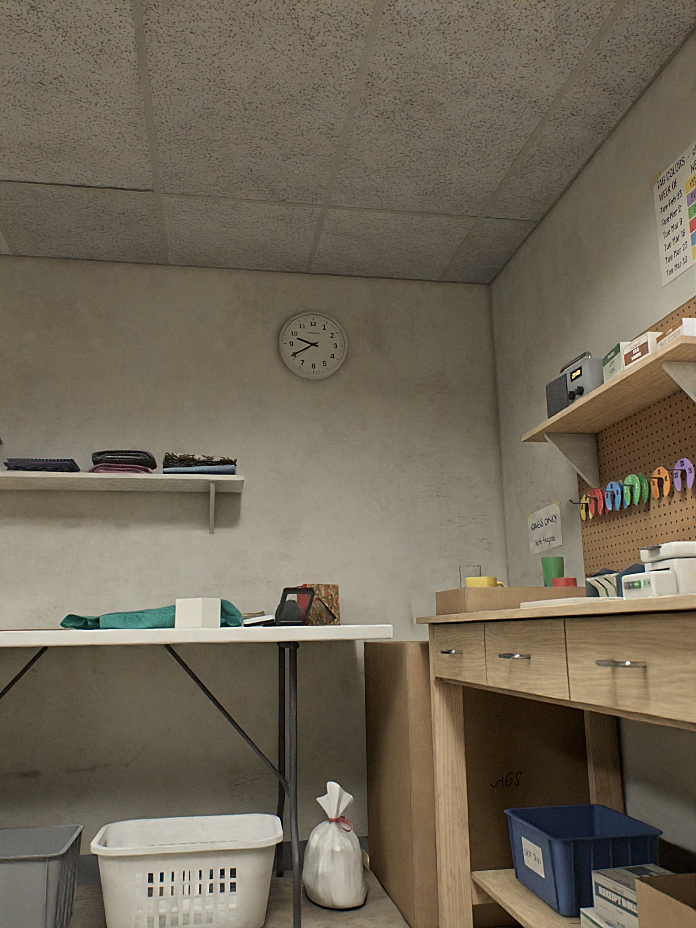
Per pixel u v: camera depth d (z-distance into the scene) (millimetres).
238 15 2058
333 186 2851
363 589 3296
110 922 2358
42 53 2182
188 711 3080
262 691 3143
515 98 2401
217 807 3028
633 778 2375
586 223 2741
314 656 3206
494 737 2507
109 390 3281
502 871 2282
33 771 2944
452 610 2311
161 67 2242
